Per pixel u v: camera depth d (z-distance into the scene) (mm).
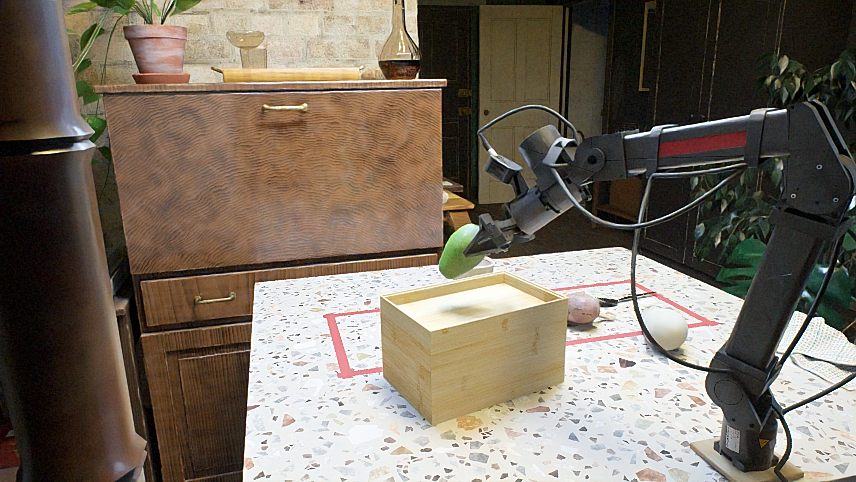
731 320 1197
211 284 1566
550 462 757
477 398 875
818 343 1032
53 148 156
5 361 165
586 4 6519
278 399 926
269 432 836
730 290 1808
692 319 1206
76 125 162
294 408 898
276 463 766
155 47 1523
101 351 176
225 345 1623
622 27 5074
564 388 942
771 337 671
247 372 1655
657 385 945
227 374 1640
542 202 834
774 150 630
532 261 1628
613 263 1595
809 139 593
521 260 1639
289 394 940
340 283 1475
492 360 873
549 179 816
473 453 779
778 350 1046
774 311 663
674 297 1332
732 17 3296
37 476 175
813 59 3110
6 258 155
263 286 1464
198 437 1664
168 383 1600
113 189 1848
